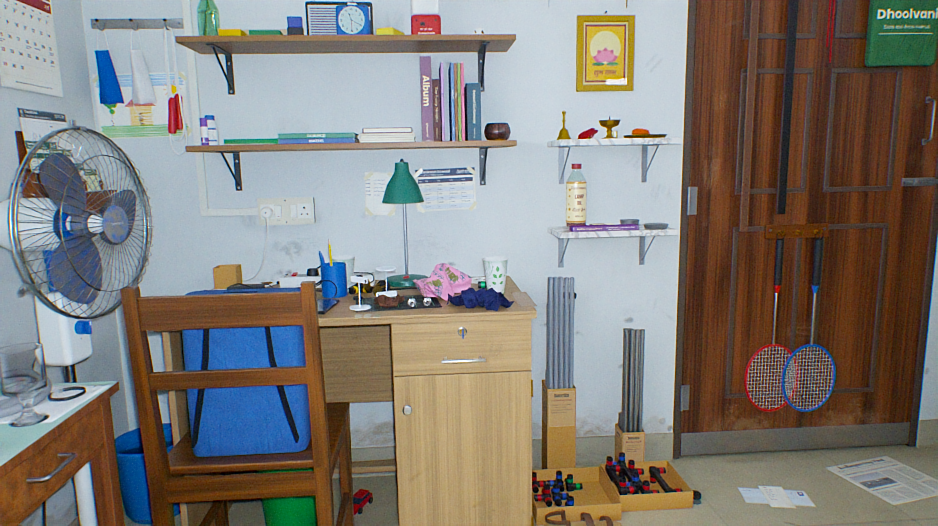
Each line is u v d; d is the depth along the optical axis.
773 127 2.267
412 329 1.721
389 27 1.928
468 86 2.024
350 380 2.217
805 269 2.362
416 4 1.974
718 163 2.274
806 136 2.275
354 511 2.087
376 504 2.167
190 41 1.875
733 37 2.205
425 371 1.743
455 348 1.739
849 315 2.405
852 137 2.293
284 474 1.500
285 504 1.954
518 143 2.210
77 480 1.545
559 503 2.130
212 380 1.424
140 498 2.039
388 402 2.329
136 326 1.372
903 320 2.424
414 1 1.973
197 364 1.508
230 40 1.883
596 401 2.387
